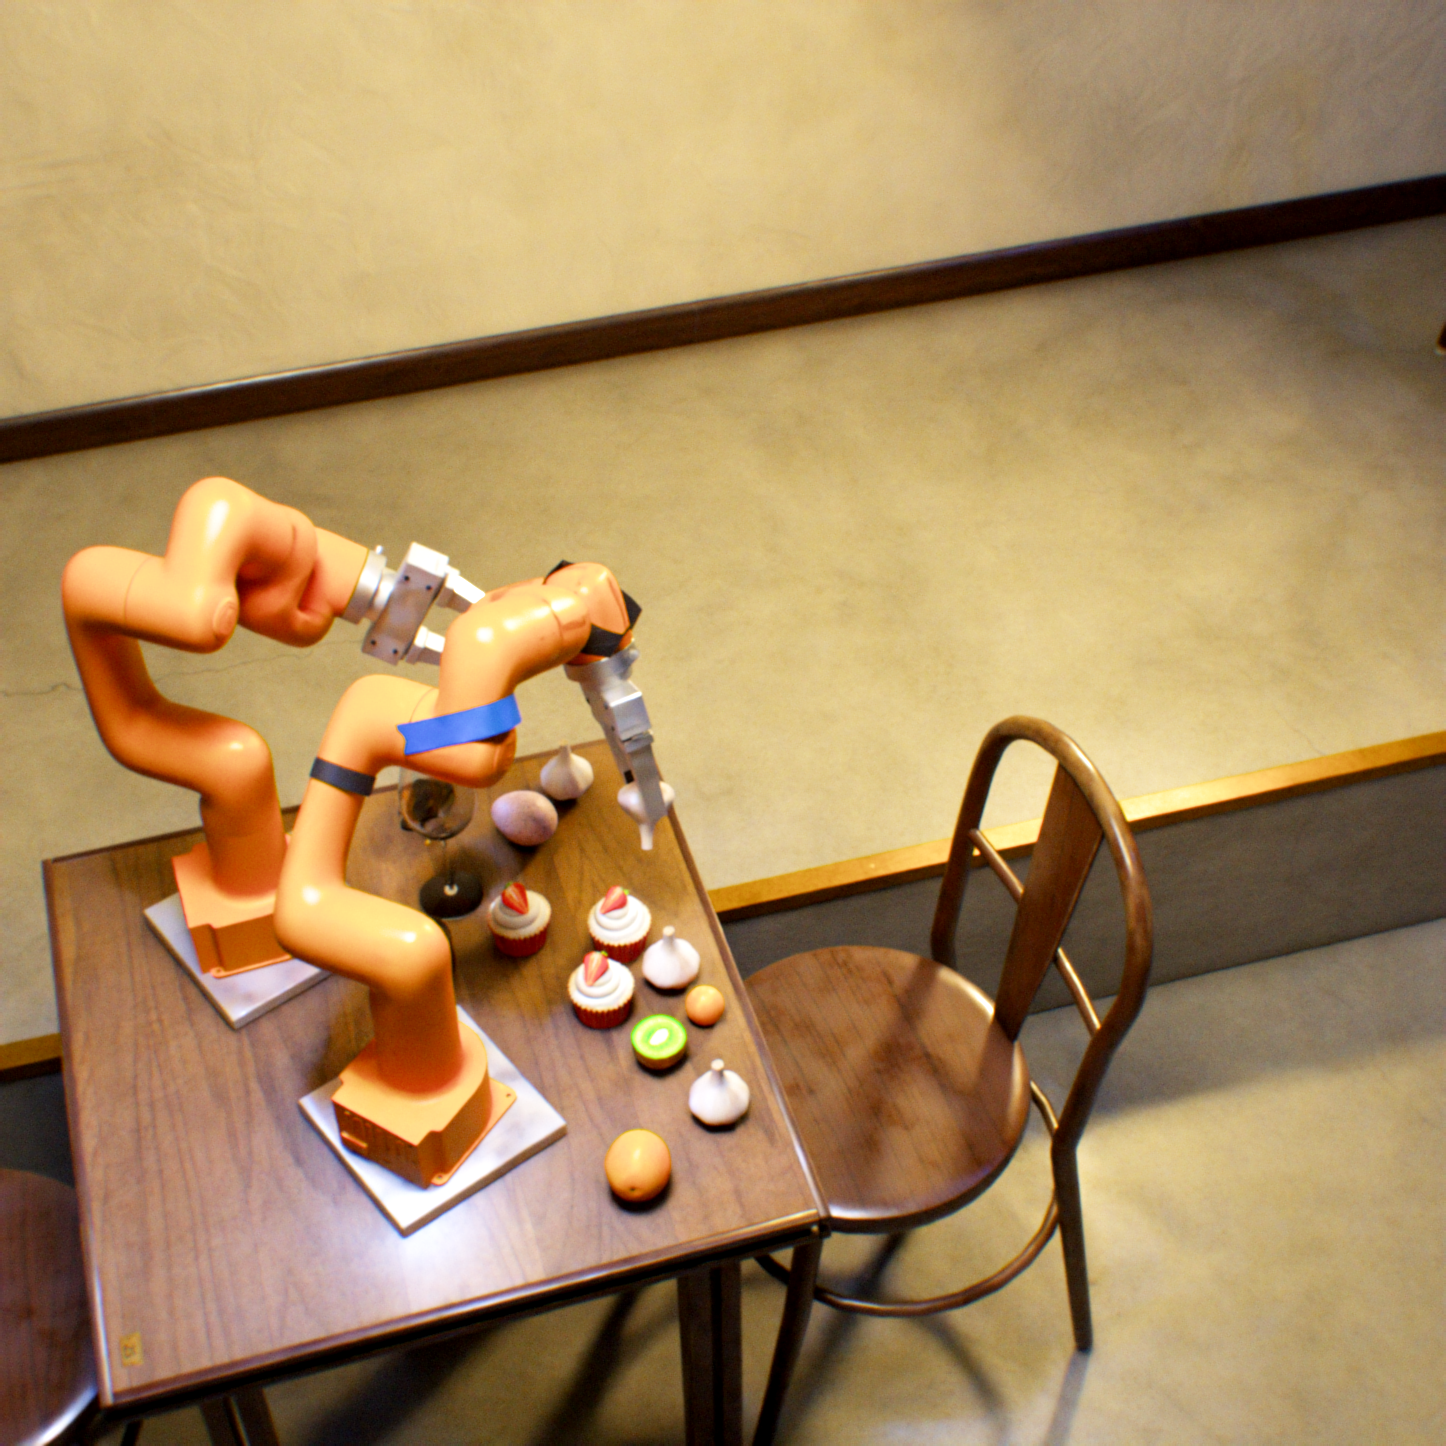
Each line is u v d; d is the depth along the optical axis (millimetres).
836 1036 2742
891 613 3402
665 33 3513
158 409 3702
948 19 3628
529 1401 2909
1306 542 3503
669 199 3713
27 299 3526
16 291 3512
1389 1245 3052
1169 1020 3327
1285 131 3951
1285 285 3997
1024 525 3542
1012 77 3732
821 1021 2758
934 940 2855
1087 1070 2526
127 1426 2588
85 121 3358
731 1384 2523
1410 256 4056
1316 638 3348
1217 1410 2885
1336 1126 3190
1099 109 3819
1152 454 3664
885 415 3749
